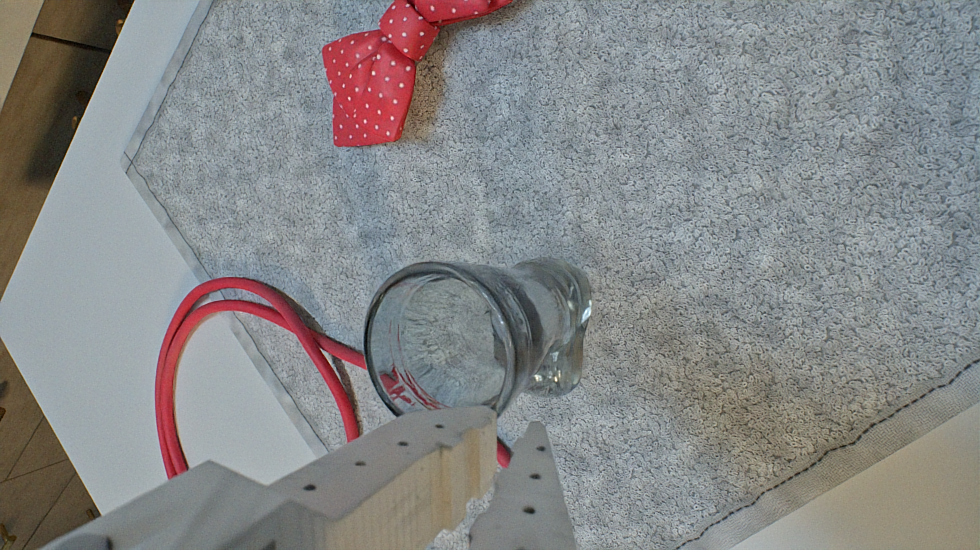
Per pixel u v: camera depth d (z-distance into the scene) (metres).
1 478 0.902
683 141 0.202
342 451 0.104
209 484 0.077
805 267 0.189
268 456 0.321
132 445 0.379
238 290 0.312
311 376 0.294
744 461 0.204
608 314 0.221
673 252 0.207
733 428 0.205
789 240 0.190
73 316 0.394
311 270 0.287
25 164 0.505
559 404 0.234
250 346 0.312
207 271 0.321
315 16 0.268
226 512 0.072
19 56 0.412
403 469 0.099
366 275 0.271
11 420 0.796
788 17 0.184
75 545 0.064
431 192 0.250
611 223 0.216
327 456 0.102
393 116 0.232
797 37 0.183
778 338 0.195
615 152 0.213
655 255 0.210
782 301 0.193
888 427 0.184
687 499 0.215
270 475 0.322
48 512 1.122
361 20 0.257
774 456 0.200
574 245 0.224
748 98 0.191
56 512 1.143
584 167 0.219
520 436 0.243
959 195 0.169
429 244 0.253
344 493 0.091
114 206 0.360
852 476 0.190
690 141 0.201
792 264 0.191
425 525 0.108
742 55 0.191
